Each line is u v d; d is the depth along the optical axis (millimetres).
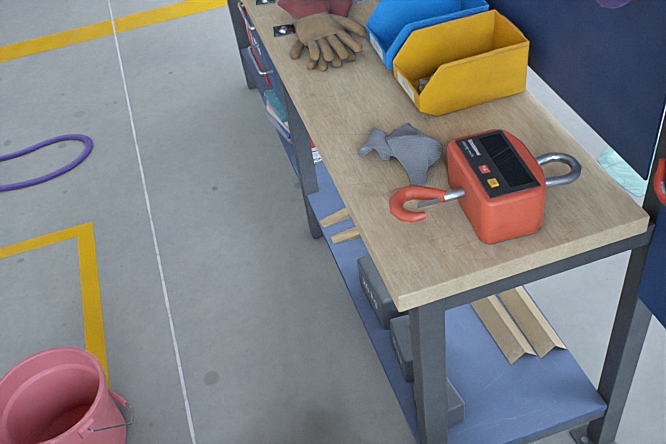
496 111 1509
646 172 1255
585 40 1315
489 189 1192
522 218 1210
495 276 1223
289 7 1854
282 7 1870
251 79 3185
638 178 2532
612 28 1224
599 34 1266
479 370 1807
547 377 1771
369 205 1346
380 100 1584
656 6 1098
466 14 1582
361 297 2019
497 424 1696
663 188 1139
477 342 1868
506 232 1224
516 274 1255
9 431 1876
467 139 1292
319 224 2251
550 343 1802
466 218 1293
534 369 1791
